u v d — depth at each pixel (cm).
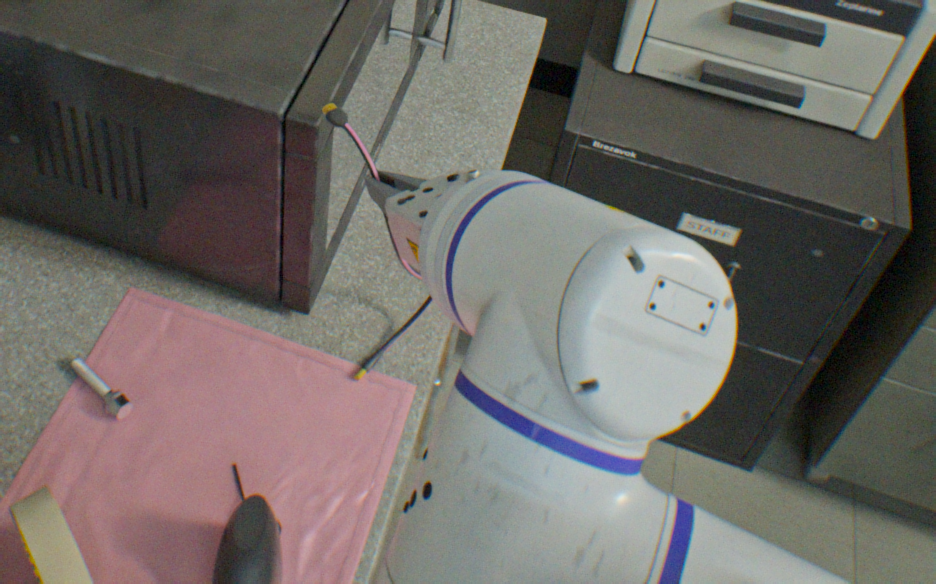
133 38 90.6
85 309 103.2
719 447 185.9
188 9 93.7
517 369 50.9
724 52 150.8
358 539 88.1
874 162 149.3
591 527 49.1
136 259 107.8
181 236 101.1
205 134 89.9
